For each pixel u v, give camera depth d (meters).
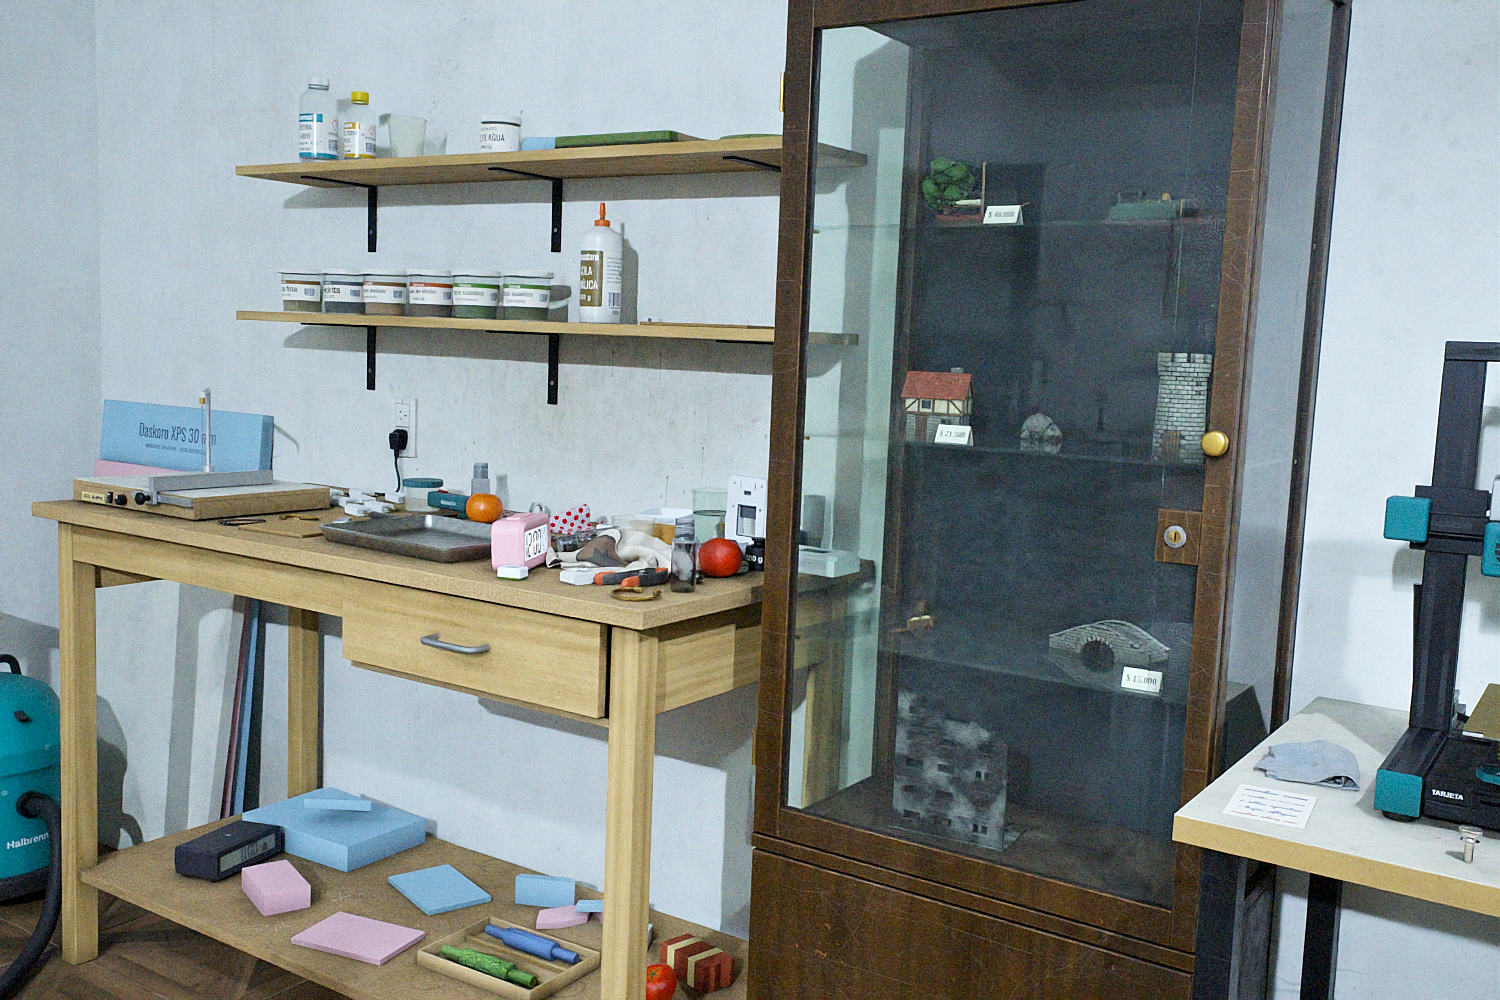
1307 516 1.861
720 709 2.431
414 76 2.740
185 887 2.522
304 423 3.001
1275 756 1.544
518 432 2.653
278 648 3.106
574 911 2.450
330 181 2.726
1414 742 1.467
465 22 2.653
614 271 2.346
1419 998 1.828
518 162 2.327
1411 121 1.759
